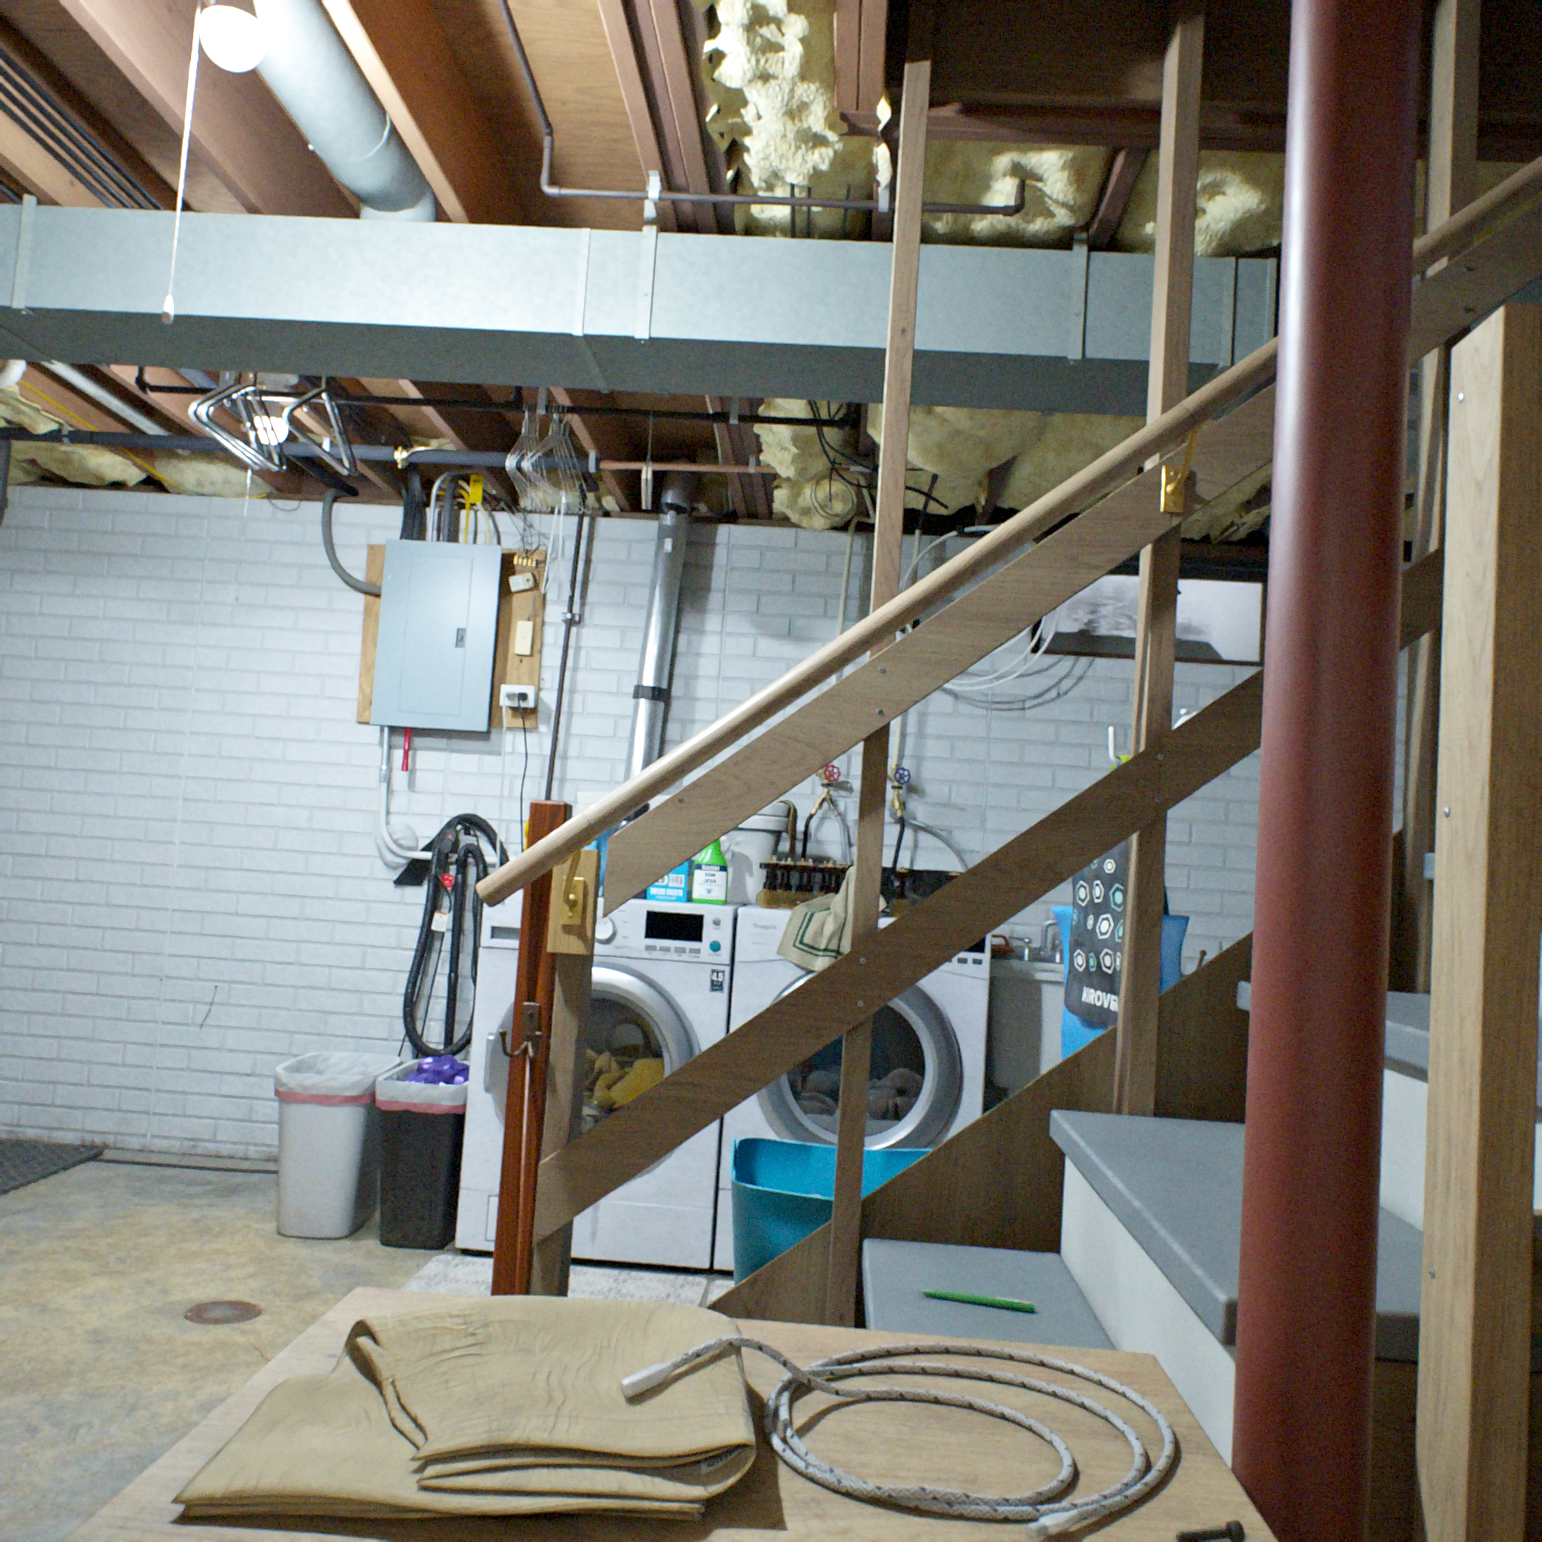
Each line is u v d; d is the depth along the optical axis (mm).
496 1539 661
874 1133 3613
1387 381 949
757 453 3957
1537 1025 940
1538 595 962
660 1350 830
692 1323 853
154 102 2262
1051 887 1904
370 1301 991
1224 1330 1054
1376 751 932
